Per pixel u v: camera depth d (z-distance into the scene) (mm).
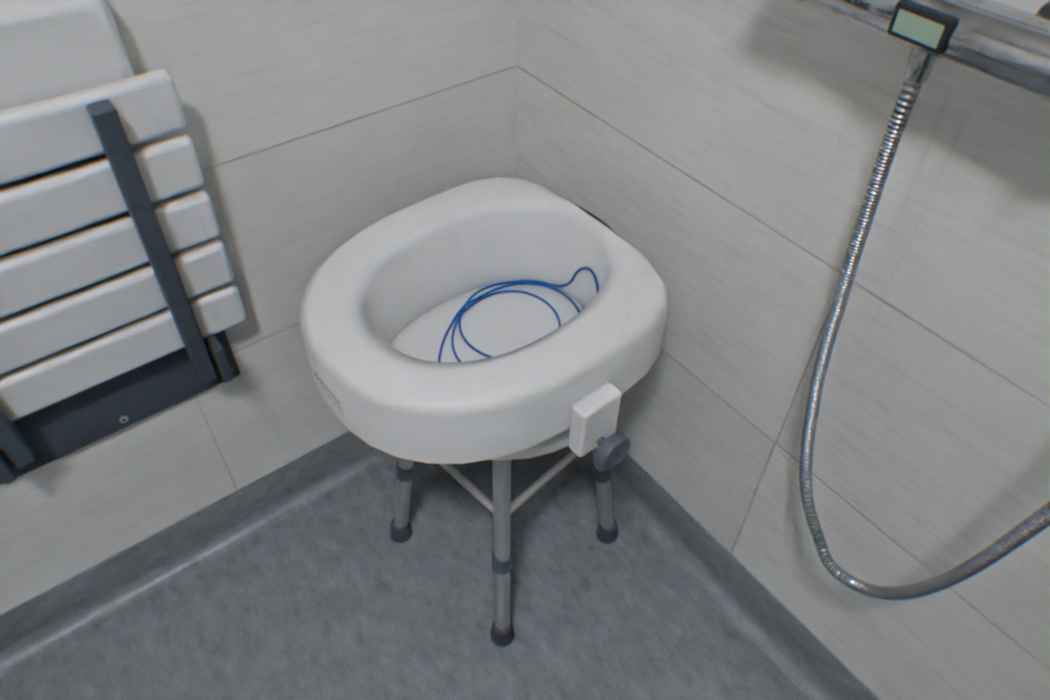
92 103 769
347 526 1409
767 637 1271
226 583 1327
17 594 1174
